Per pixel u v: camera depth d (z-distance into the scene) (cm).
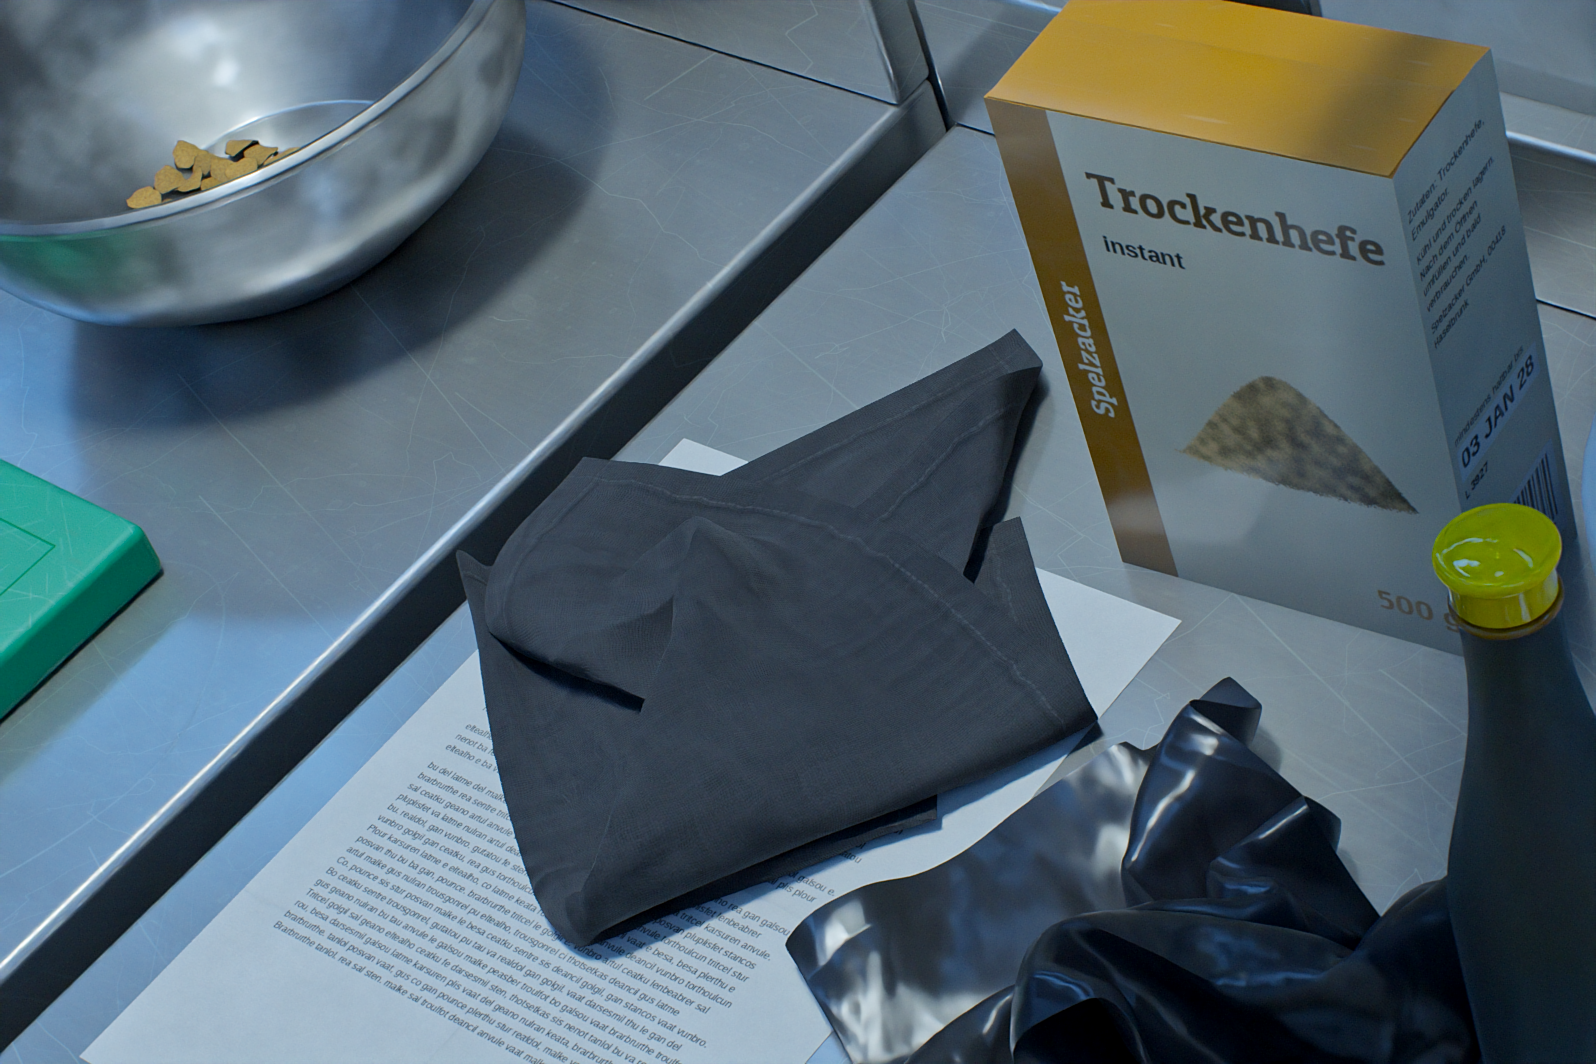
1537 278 98.8
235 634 104.5
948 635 94.9
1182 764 86.5
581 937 91.0
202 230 106.7
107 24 123.1
